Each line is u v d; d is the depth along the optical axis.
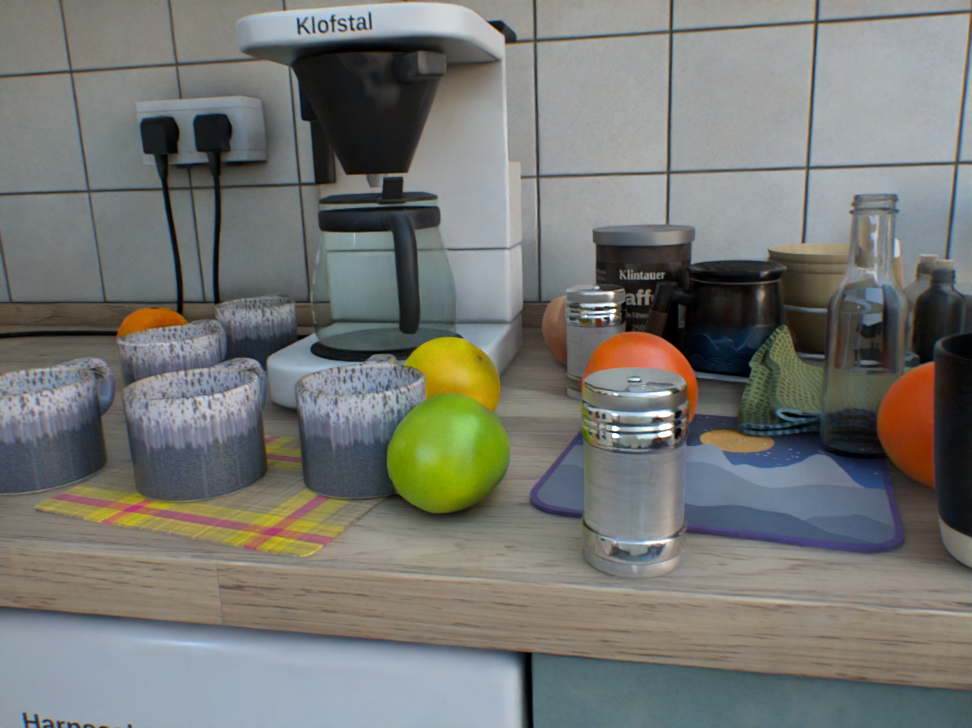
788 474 0.497
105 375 0.612
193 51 1.006
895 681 0.360
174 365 0.653
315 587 0.409
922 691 0.385
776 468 0.508
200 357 0.665
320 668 0.451
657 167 0.929
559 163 0.950
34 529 0.464
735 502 0.459
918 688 0.385
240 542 0.435
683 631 0.375
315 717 0.460
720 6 0.876
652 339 0.521
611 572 0.389
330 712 0.457
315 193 1.018
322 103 0.635
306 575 0.409
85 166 1.075
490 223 0.772
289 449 0.581
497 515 0.461
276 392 0.667
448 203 0.775
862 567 0.389
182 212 1.061
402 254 0.601
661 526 0.381
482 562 0.407
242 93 1.006
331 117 0.639
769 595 0.367
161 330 0.715
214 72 1.007
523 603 0.388
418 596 0.399
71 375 0.571
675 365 0.513
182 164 1.012
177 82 1.020
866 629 0.357
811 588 0.371
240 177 1.033
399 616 0.404
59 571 0.440
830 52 0.866
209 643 0.466
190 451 0.481
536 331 0.976
